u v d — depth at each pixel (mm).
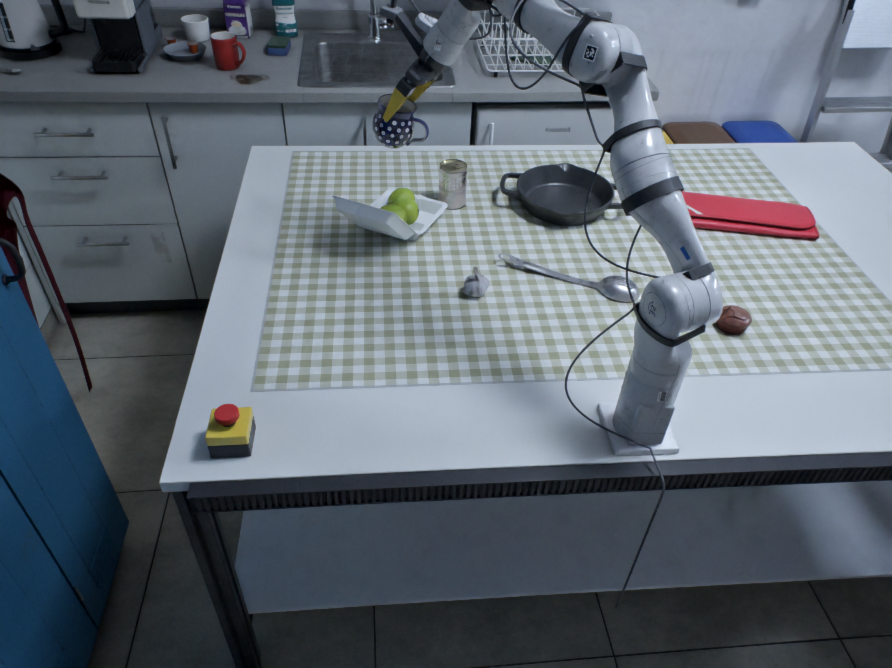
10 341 1307
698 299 1026
